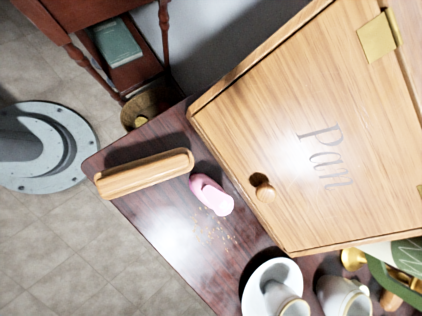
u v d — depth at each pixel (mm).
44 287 841
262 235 270
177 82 970
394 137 142
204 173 235
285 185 189
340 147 157
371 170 158
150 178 164
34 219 824
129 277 973
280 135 167
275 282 256
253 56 144
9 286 797
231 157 193
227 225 249
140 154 207
